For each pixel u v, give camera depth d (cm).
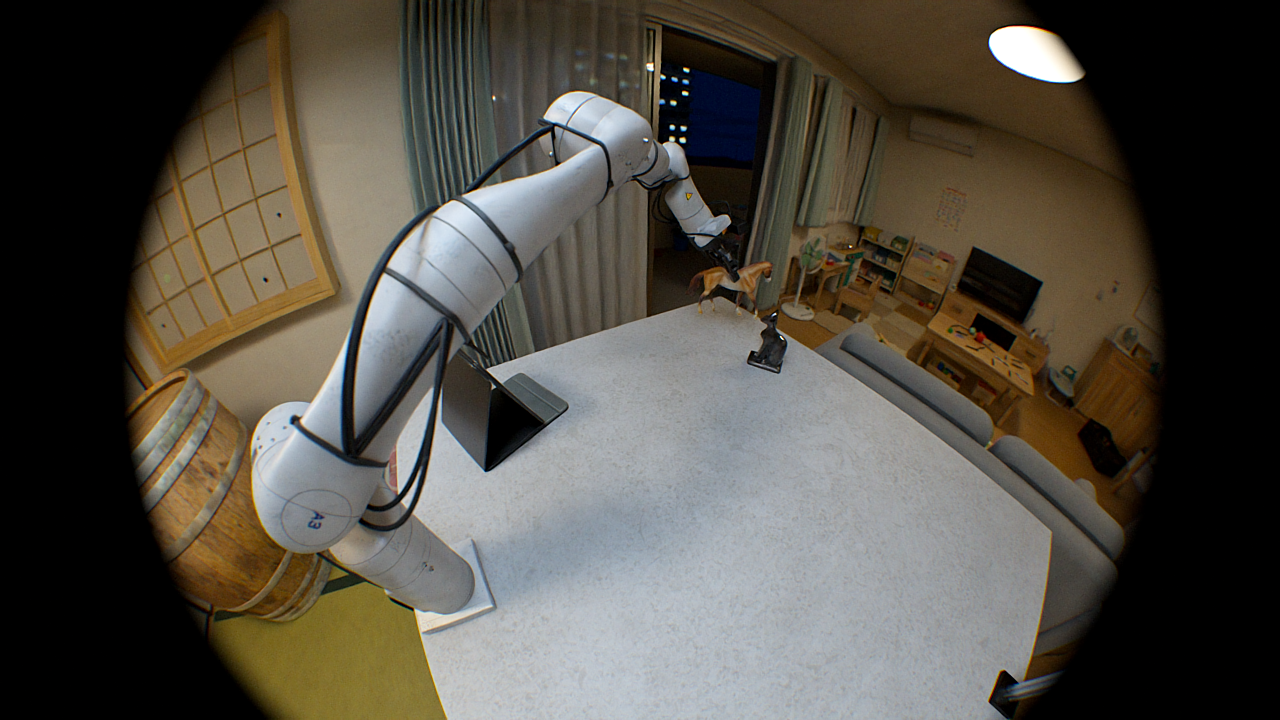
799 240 278.0
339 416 14.4
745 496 48.9
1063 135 87.6
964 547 34.8
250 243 62.9
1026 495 45.8
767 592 35.7
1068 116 64.2
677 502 48.3
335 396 14.2
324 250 87.9
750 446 57.6
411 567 22.6
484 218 19.6
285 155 57.5
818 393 69.9
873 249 352.9
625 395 68.4
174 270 40.2
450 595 28.2
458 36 67.8
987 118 154.7
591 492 49.3
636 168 31.0
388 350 16.5
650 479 51.8
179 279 43.4
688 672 27.6
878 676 23.0
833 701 21.9
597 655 29.2
